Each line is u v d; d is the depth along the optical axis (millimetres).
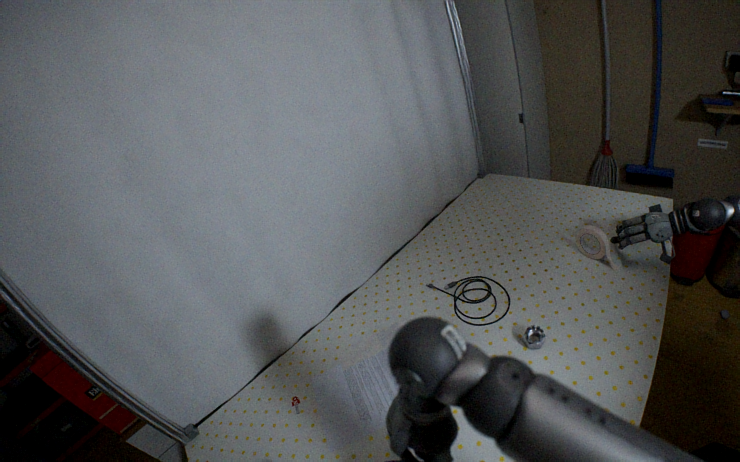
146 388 568
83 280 448
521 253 841
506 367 213
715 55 755
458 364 227
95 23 362
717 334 862
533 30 1254
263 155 675
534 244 851
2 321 1211
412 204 1065
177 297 591
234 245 665
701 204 444
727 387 691
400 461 382
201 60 521
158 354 577
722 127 871
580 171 1600
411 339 241
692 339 915
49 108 349
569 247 784
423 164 1069
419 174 1070
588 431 154
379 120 882
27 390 1158
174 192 548
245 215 671
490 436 199
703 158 1006
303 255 809
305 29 659
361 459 503
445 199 1215
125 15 395
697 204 456
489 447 449
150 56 453
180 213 566
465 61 1057
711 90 839
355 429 563
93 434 1429
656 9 822
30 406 1154
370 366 694
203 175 587
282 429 605
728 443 556
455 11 963
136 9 406
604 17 1003
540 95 1424
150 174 508
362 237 937
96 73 392
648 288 565
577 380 483
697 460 114
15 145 321
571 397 180
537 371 535
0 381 997
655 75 1006
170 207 550
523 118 1297
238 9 535
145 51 443
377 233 985
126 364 530
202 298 638
